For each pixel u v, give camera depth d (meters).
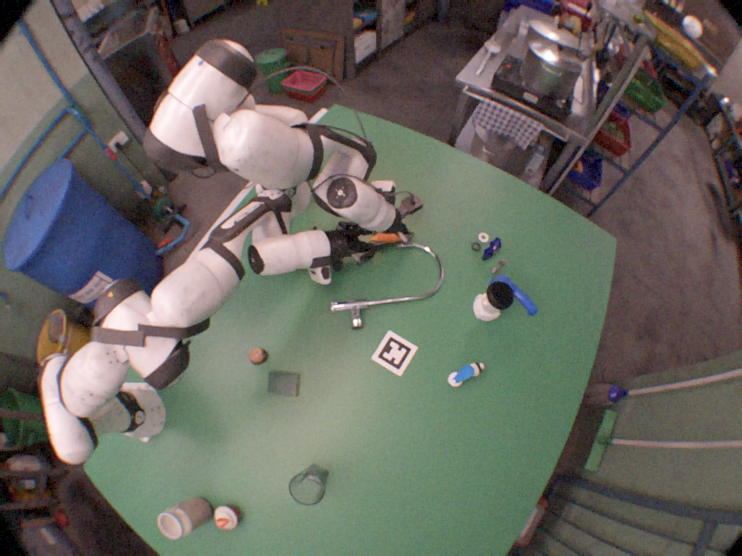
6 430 0.766
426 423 0.738
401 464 0.698
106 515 1.046
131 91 1.767
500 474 0.680
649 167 2.098
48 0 0.380
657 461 0.706
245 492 0.655
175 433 0.703
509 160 1.701
